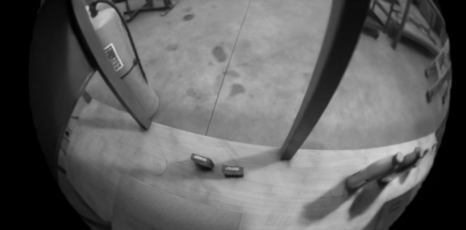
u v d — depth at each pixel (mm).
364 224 271
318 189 434
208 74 1111
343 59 210
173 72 1136
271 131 836
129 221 225
